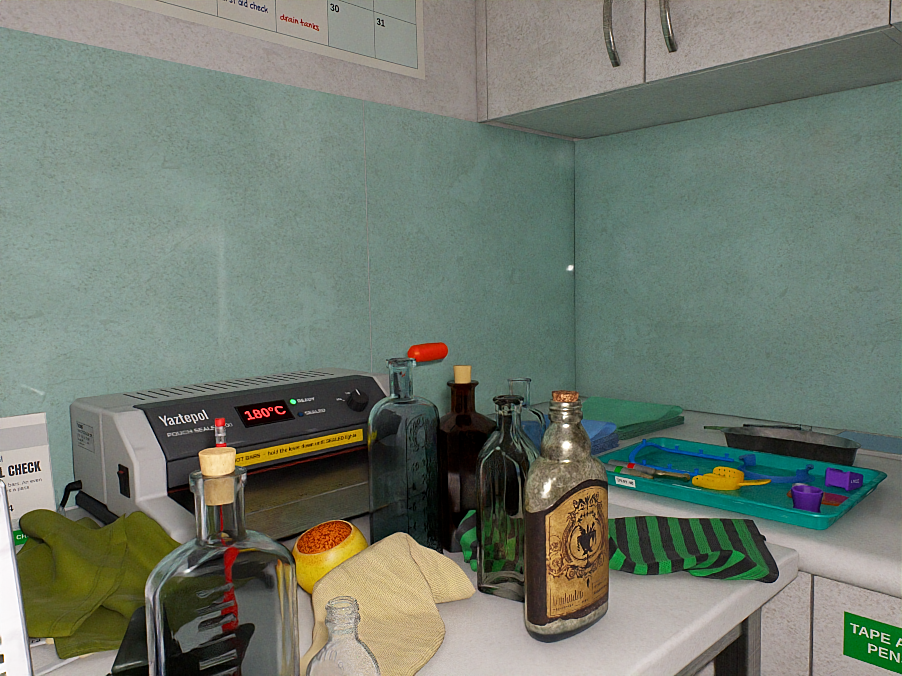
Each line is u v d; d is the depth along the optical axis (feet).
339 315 4.034
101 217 3.129
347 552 2.102
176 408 2.751
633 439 4.144
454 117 4.609
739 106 4.464
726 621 2.089
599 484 1.914
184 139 3.367
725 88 4.016
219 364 3.545
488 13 4.600
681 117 4.738
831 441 3.640
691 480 3.267
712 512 2.866
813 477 3.281
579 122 4.818
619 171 5.211
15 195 2.899
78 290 3.079
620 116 4.664
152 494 2.534
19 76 2.890
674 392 5.035
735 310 4.677
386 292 4.263
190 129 3.385
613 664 1.769
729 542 2.525
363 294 4.144
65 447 3.075
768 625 2.699
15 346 2.926
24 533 2.399
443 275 4.584
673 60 3.728
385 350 4.281
